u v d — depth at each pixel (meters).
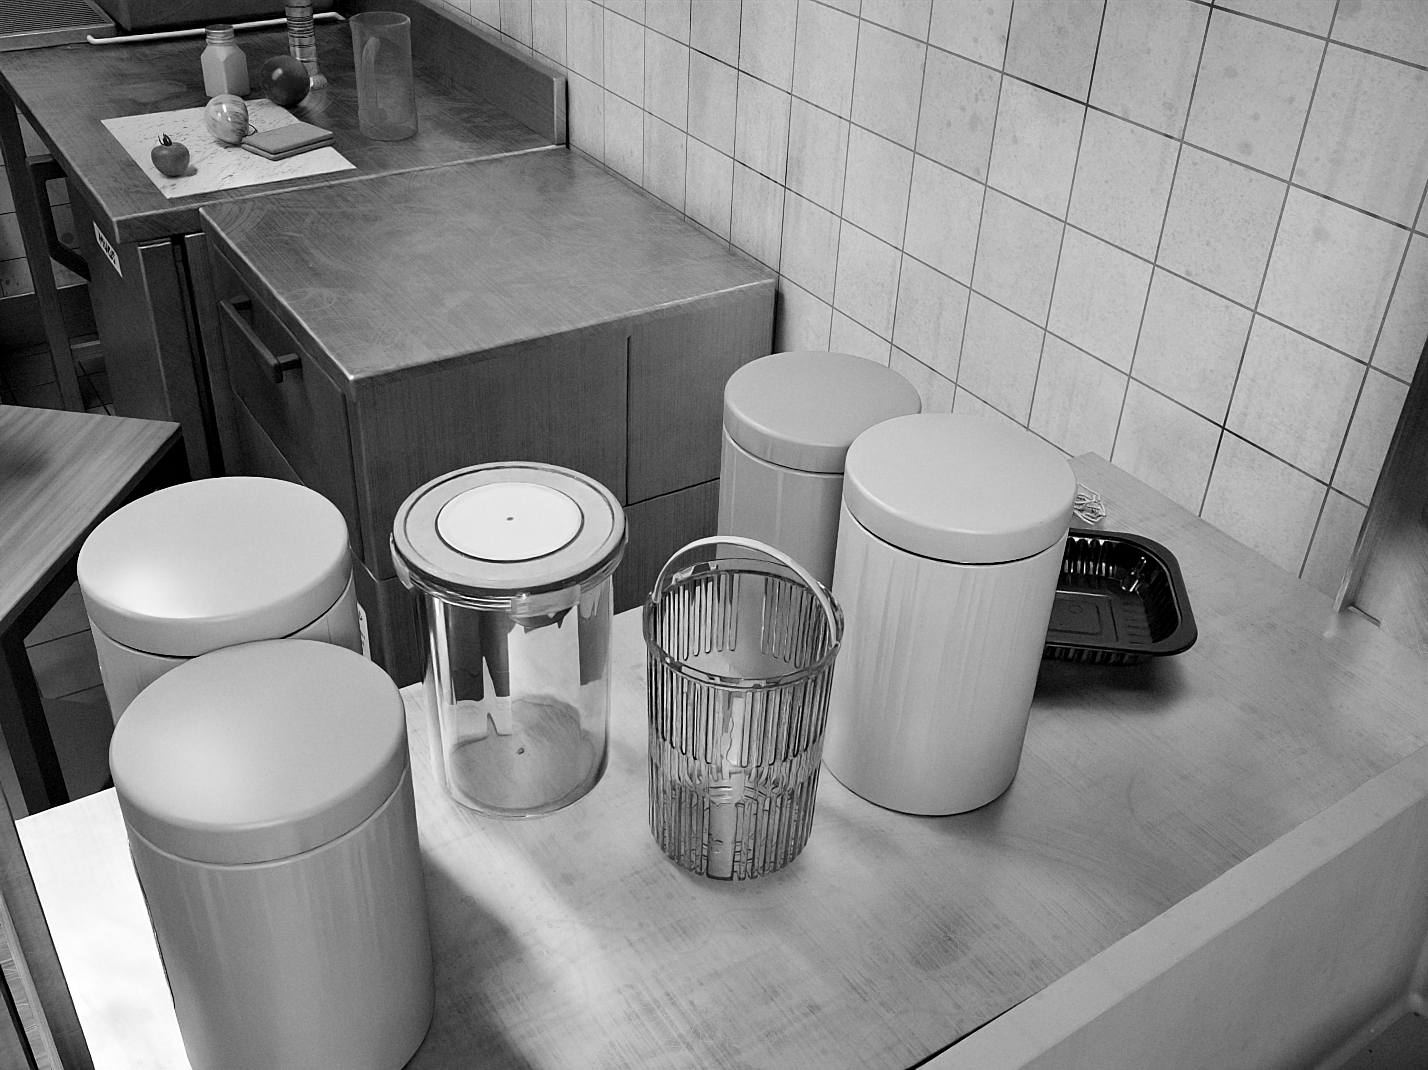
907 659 0.757
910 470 0.743
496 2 1.998
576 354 1.473
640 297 1.518
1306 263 1.015
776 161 1.532
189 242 1.708
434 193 1.750
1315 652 0.958
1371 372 0.995
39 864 0.757
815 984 0.713
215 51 1.990
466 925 0.735
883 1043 0.685
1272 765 0.862
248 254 1.572
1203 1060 0.595
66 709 1.750
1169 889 0.775
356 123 1.961
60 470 1.500
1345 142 0.963
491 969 0.712
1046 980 0.720
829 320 1.530
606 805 0.811
